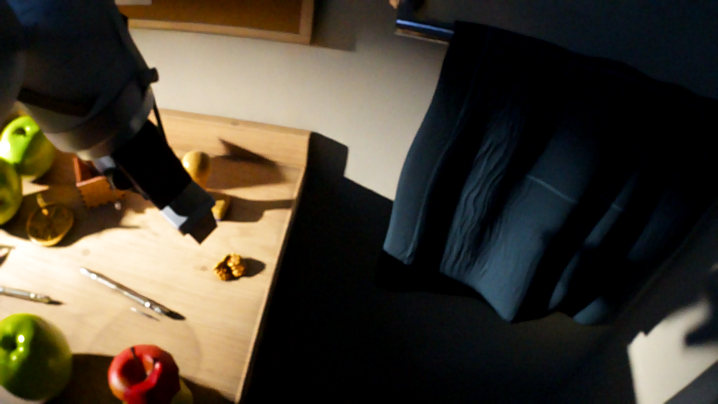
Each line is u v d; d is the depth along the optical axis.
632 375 0.706
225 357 0.415
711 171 0.423
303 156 0.590
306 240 0.724
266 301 0.463
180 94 0.566
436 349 0.901
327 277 0.780
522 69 0.399
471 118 0.443
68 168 0.547
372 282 0.775
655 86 0.386
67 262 0.453
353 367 0.988
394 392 1.055
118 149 0.269
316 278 0.785
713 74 0.445
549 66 0.391
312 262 0.758
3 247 0.448
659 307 0.678
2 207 0.444
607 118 0.407
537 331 0.828
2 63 0.138
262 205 0.549
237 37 0.506
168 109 0.578
